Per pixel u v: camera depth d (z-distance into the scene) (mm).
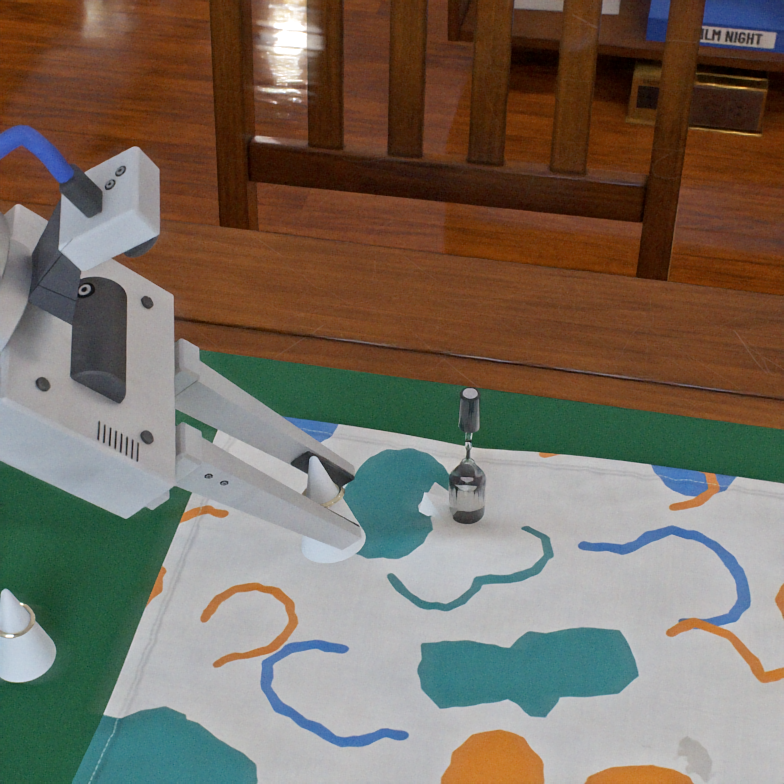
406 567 803
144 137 2462
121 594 797
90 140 2459
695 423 881
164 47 2664
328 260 997
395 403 898
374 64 2611
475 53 1312
